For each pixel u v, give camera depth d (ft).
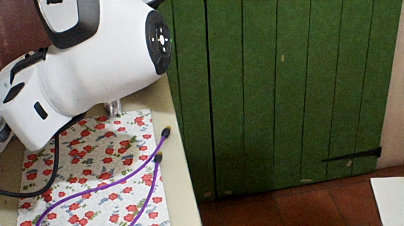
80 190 2.436
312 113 5.974
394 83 6.187
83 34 1.863
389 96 6.278
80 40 1.878
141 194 2.441
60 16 1.844
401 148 6.841
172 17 4.846
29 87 1.885
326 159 6.433
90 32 1.865
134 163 2.605
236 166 6.091
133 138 2.757
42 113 1.918
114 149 2.680
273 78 5.558
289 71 5.566
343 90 5.916
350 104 6.060
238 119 5.725
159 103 3.033
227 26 5.065
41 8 1.850
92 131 2.785
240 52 5.269
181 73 5.206
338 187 6.632
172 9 4.819
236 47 5.224
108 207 2.363
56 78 1.922
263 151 6.081
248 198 6.414
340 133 6.266
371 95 6.075
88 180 2.492
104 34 1.878
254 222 6.115
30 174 2.498
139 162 2.613
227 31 5.095
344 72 5.780
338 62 5.682
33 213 2.300
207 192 6.187
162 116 2.938
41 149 2.648
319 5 5.224
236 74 5.400
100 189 2.440
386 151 6.790
